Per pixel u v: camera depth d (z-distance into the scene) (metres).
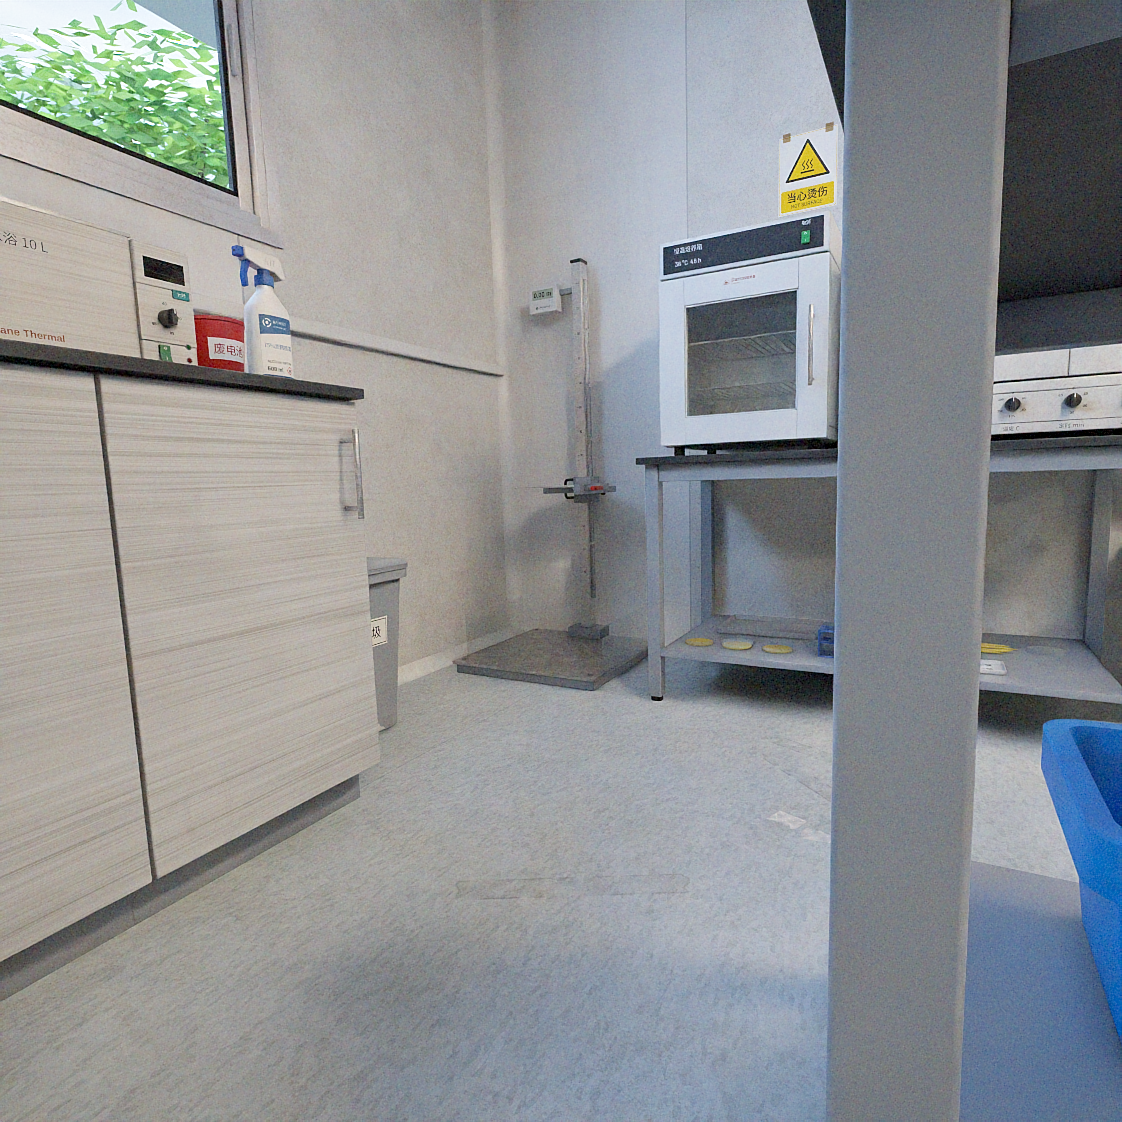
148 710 0.978
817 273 1.723
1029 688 1.546
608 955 0.942
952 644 0.197
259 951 0.973
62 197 1.384
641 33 2.355
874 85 0.189
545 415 2.726
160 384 0.978
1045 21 0.180
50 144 1.359
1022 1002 0.584
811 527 2.287
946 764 0.201
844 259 0.198
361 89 2.075
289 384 1.148
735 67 2.222
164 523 0.990
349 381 2.071
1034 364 1.486
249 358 1.252
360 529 1.328
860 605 0.207
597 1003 0.857
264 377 1.105
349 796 1.418
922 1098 0.217
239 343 1.354
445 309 2.459
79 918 0.907
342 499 1.285
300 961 0.950
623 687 2.149
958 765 0.200
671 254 1.894
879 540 0.203
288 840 1.278
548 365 2.691
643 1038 0.801
